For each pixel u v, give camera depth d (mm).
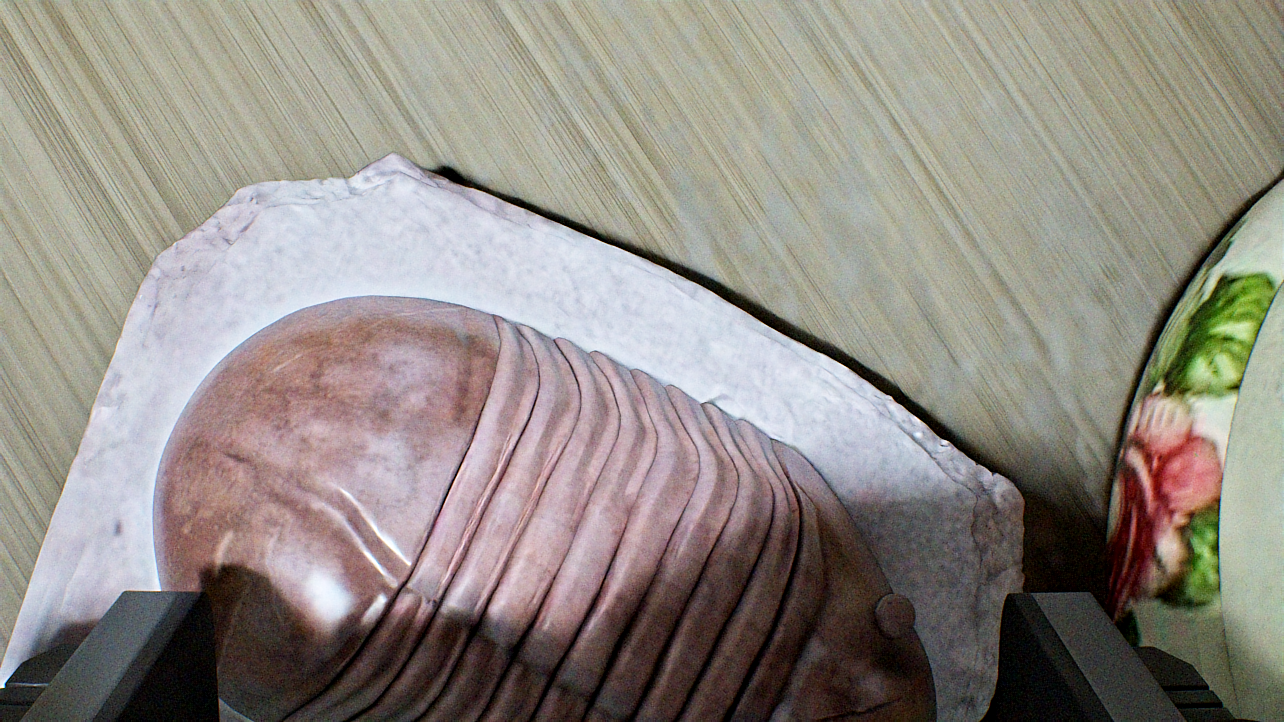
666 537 193
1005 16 252
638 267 213
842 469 214
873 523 213
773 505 199
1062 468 242
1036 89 251
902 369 240
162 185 224
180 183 225
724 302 215
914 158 245
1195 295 220
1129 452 219
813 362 216
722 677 190
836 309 239
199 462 193
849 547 204
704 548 194
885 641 199
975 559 215
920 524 214
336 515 188
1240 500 201
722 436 204
